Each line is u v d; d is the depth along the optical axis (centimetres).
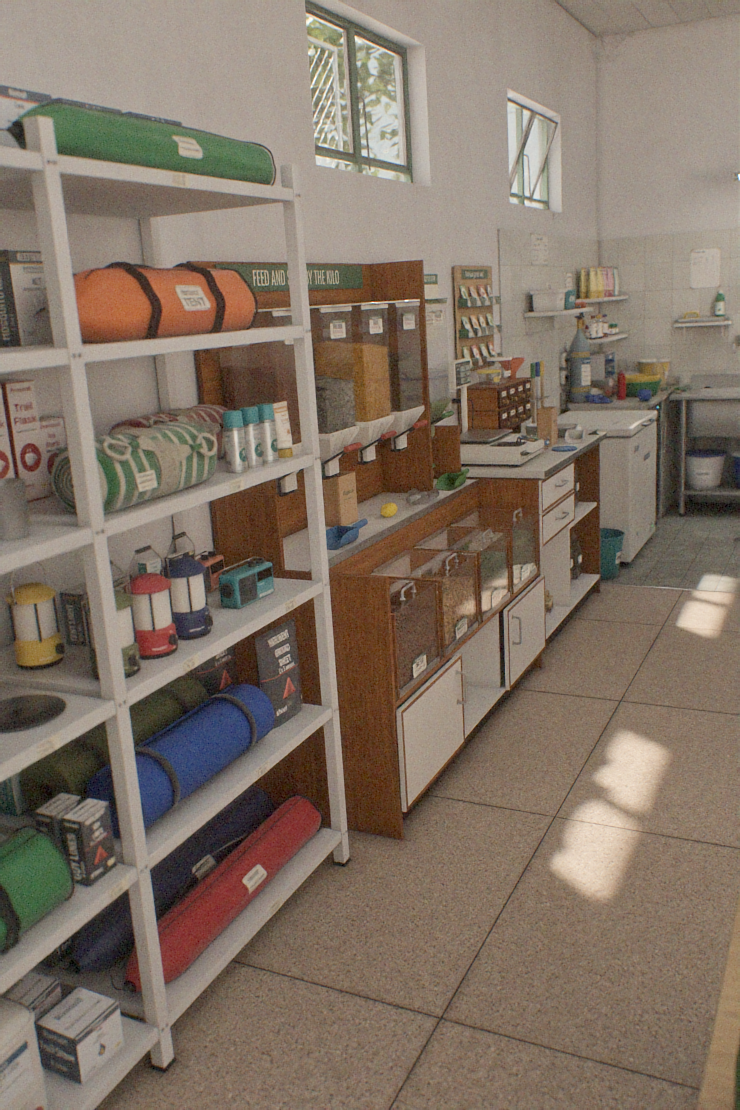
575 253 691.6
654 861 293.0
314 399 268.1
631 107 718.5
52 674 217.9
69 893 202.2
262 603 260.7
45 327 230.4
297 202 254.5
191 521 306.8
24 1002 214.5
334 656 286.9
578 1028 228.7
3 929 181.0
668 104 707.6
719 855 294.0
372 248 409.2
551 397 656.9
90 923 241.1
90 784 221.0
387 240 421.6
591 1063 218.1
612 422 600.2
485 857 300.6
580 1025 229.6
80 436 187.9
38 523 203.2
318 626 282.7
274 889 269.7
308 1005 241.7
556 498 455.2
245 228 324.7
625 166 730.1
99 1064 209.0
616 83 718.9
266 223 335.9
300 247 257.1
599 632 490.8
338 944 264.1
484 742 378.0
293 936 268.6
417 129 456.0
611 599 541.5
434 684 325.8
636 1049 221.3
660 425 705.0
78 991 216.8
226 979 253.0
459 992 243.0
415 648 317.8
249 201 247.2
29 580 247.2
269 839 274.5
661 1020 229.6
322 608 280.6
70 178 188.0
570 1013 233.6
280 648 275.6
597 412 653.0
